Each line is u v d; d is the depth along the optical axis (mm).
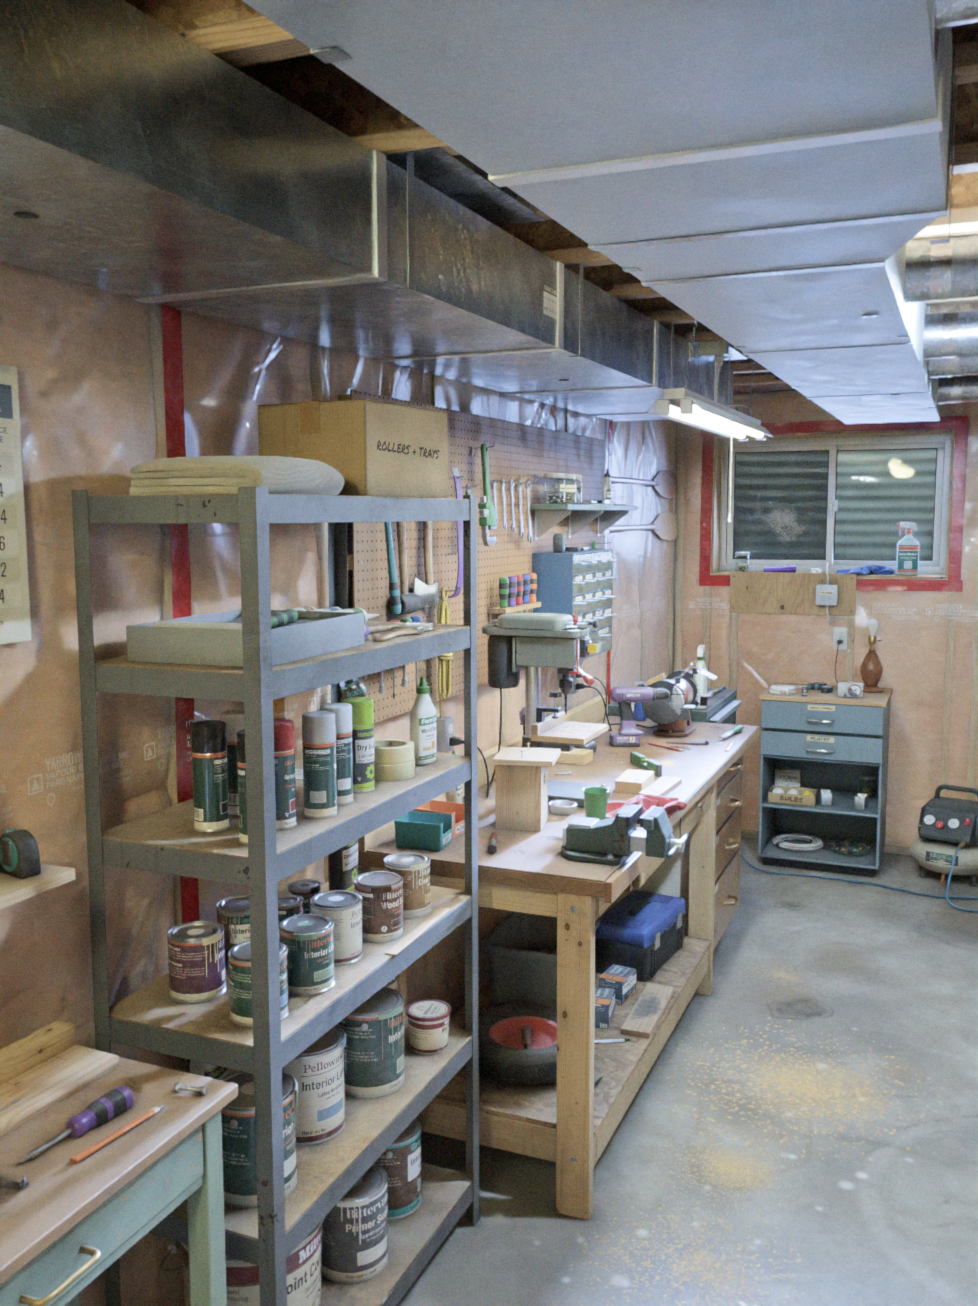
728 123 1196
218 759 2107
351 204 1858
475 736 2755
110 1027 2121
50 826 2054
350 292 2093
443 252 2179
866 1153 3201
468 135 1231
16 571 1924
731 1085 3582
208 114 1507
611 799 3551
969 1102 3477
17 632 1931
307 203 1736
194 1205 1868
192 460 2003
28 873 1814
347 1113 2462
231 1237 2060
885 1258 2752
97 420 2141
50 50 1252
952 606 5772
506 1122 3006
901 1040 3885
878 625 5767
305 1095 2326
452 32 965
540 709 3485
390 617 3137
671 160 1307
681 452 6229
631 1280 2675
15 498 1916
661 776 3860
